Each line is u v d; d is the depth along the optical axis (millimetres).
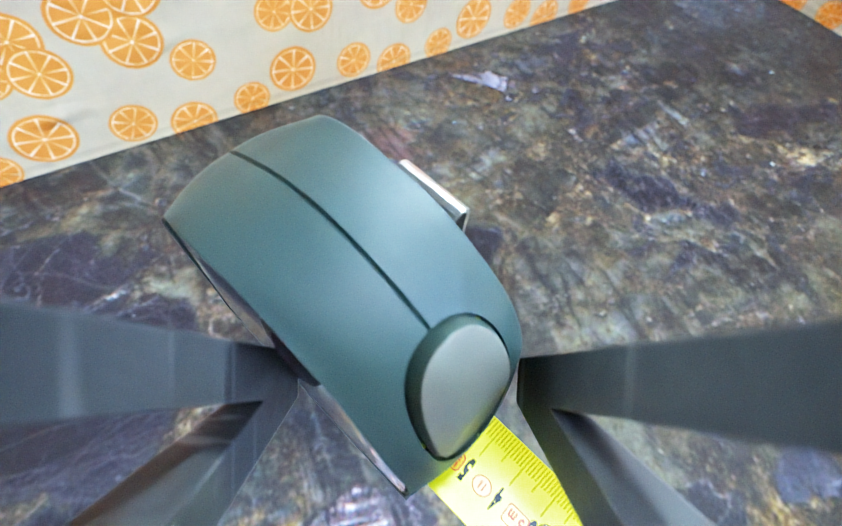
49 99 323
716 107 466
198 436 73
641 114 452
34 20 285
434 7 434
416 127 419
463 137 416
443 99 442
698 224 381
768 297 347
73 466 254
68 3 287
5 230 331
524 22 513
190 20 332
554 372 81
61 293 308
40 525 239
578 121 439
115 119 358
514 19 502
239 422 77
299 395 283
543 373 86
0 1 270
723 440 287
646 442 283
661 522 60
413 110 431
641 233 371
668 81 484
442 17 448
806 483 277
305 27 382
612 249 361
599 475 67
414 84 451
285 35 378
